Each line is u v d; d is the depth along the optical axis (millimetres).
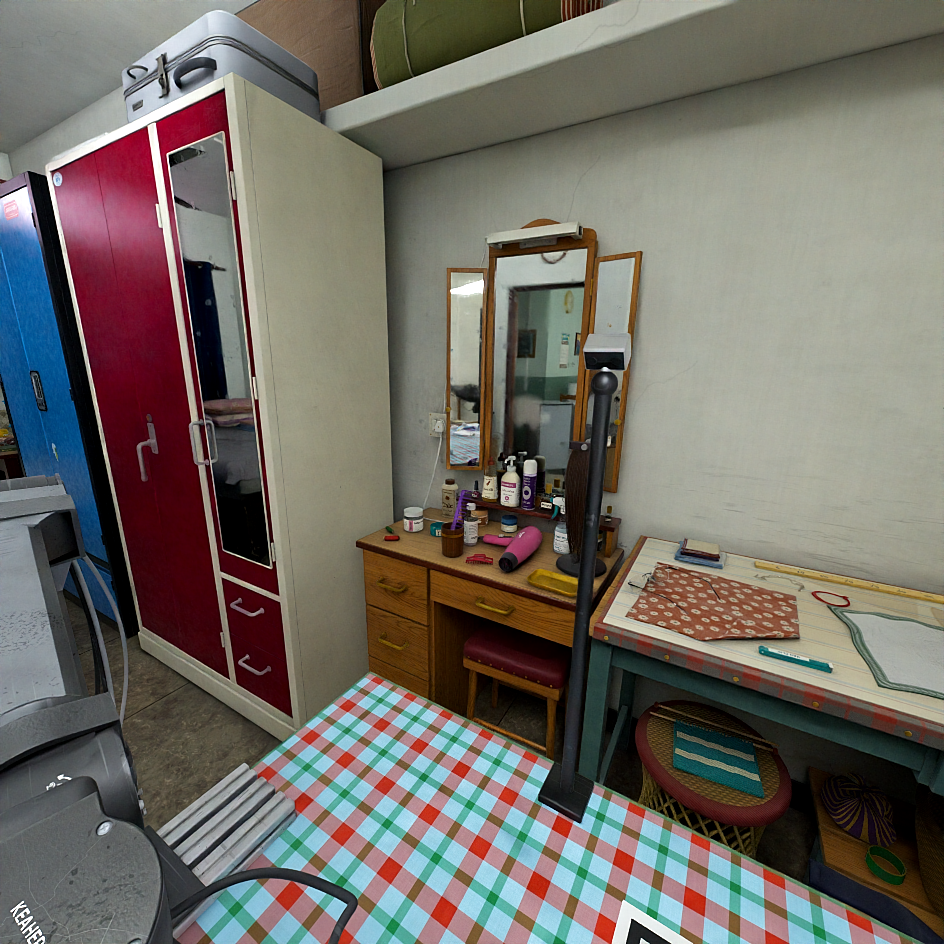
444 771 632
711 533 1331
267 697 1566
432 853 526
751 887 498
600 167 1269
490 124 1280
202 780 1430
